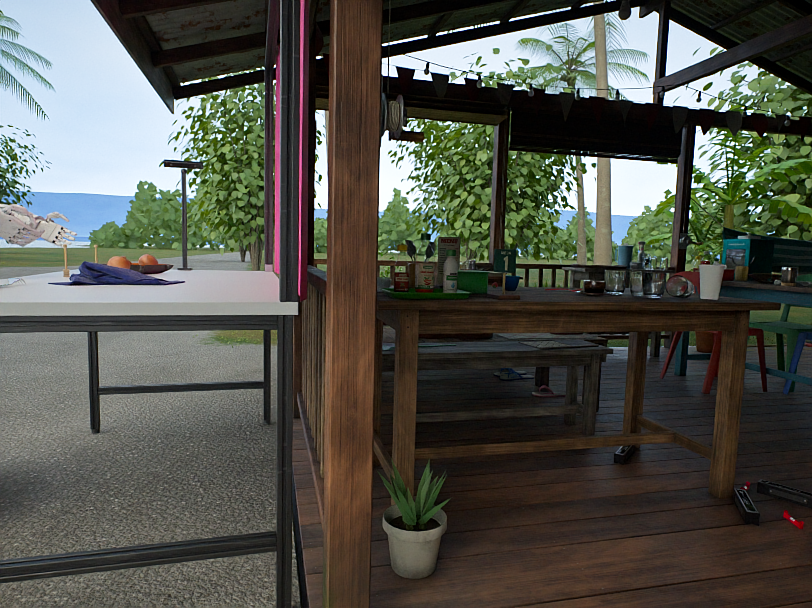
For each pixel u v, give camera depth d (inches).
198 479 83.50
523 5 184.41
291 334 49.30
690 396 142.36
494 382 151.81
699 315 77.59
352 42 45.00
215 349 187.89
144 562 48.00
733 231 218.01
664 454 99.78
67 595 55.31
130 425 107.29
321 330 74.94
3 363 157.71
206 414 115.61
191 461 90.35
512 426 113.50
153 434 102.61
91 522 69.82
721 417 81.42
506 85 185.43
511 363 102.92
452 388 143.66
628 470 91.82
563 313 72.36
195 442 99.07
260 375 151.90
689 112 206.47
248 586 57.60
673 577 61.43
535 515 75.11
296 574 59.95
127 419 110.88
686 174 208.31
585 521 73.85
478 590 58.07
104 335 209.75
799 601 57.76
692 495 82.86
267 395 110.16
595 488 84.37
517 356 103.09
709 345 207.32
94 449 94.38
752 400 140.20
